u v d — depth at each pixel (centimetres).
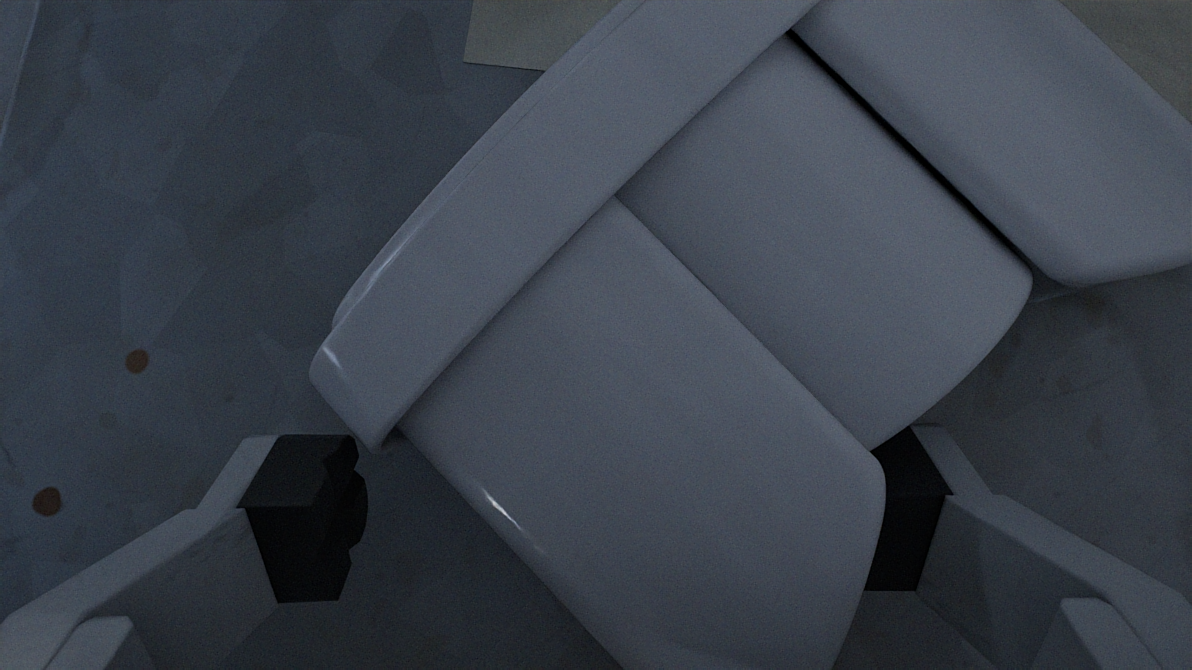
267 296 13.3
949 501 8.9
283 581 9.6
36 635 7.2
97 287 13.4
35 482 12.7
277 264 13.4
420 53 14.1
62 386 13.0
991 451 12.6
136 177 13.8
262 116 13.9
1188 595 12.1
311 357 13.1
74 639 7.1
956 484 9.1
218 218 13.6
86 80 14.1
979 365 12.9
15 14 23.4
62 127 14.0
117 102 14.0
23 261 13.5
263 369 13.0
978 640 9.1
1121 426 12.7
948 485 9.2
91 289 13.4
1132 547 12.3
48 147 13.9
